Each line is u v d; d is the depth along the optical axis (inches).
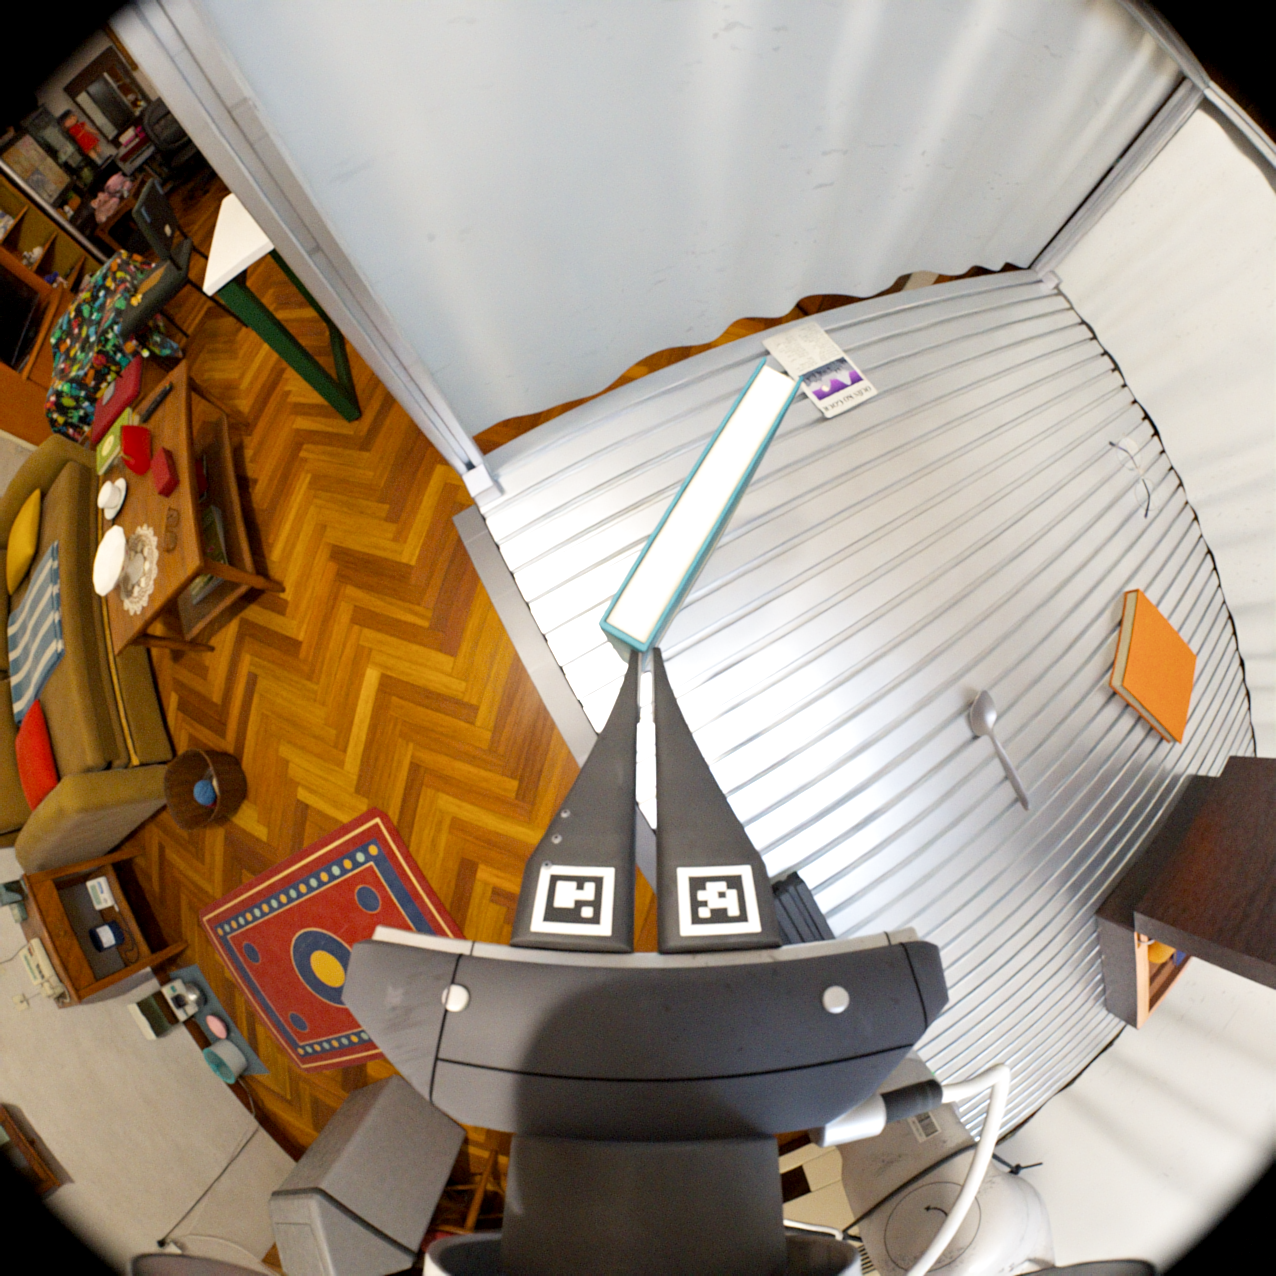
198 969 43.86
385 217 7.52
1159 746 16.70
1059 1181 8.05
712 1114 2.18
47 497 35.08
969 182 12.32
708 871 4.12
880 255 16.19
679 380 18.57
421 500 51.17
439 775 47.92
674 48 5.39
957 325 19.21
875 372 18.71
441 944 3.54
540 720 48.55
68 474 35.65
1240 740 16.50
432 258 9.44
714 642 17.40
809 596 17.57
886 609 18.00
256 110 2.60
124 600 33.39
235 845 46.61
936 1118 6.22
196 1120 27.67
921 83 6.72
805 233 13.68
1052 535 17.91
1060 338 19.44
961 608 17.52
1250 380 9.61
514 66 4.74
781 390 8.21
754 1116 2.14
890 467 18.17
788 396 8.08
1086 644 17.34
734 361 18.75
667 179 9.85
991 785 16.72
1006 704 17.12
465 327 12.55
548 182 8.22
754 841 16.62
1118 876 15.96
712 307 16.45
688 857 4.29
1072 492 18.19
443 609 49.80
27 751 26.98
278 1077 42.03
